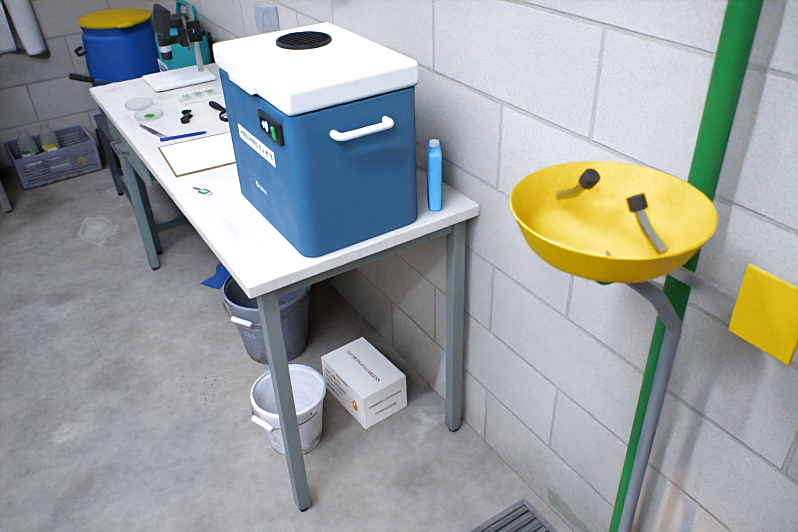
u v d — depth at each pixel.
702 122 0.967
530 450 1.825
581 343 1.490
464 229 1.679
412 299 2.139
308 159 1.339
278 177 1.429
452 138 1.657
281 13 2.279
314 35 1.528
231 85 1.496
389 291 2.268
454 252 1.699
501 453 1.970
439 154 1.535
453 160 1.685
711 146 0.969
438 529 1.792
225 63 1.482
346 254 1.483
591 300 1.415
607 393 1.470
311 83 1.278
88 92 3.811
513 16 1.338
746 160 1.015
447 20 1.522
